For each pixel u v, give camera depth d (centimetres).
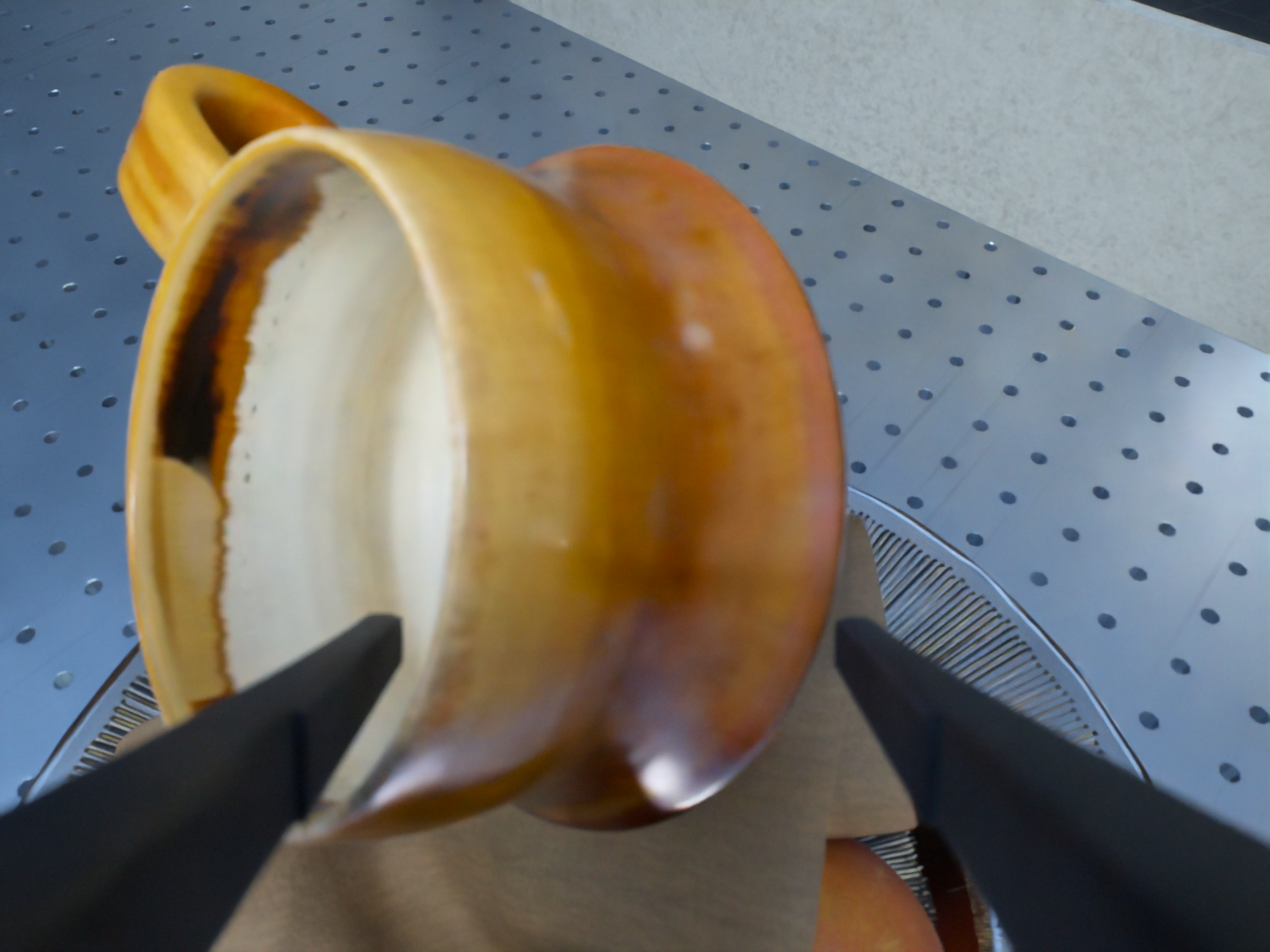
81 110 52.2
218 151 15.1
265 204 14.4
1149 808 6.9
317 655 10.7
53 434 38.4
